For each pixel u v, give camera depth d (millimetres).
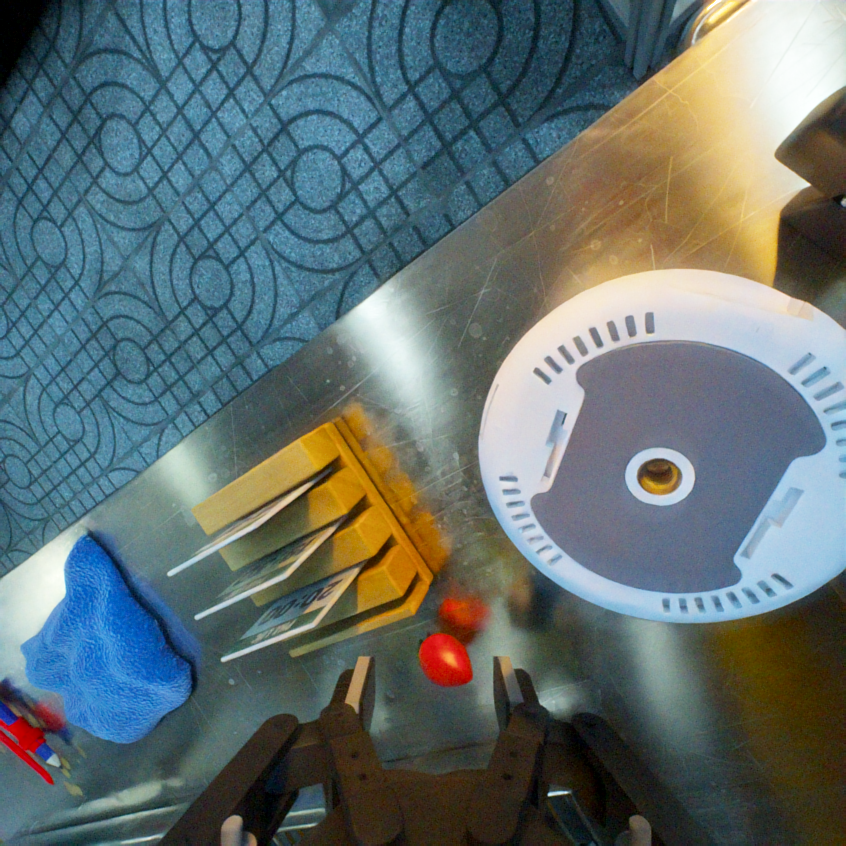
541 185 168
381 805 119
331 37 975
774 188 147
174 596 304
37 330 1514
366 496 222
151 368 1402
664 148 153
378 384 212
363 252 1086
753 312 78
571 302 92
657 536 95
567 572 105
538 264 176
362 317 205
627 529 97
